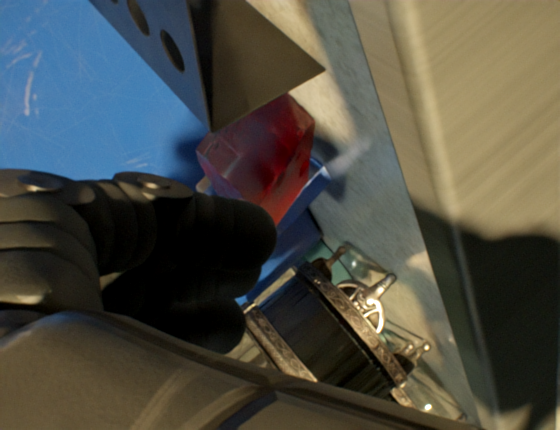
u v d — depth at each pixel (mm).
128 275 103
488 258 125
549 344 185
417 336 417
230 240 94
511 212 118
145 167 330
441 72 82
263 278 434
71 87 284
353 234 357
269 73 199
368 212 289
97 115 298
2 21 253
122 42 287
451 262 123
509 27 85
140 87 304
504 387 185
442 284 140
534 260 139
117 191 84
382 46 81
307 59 203
